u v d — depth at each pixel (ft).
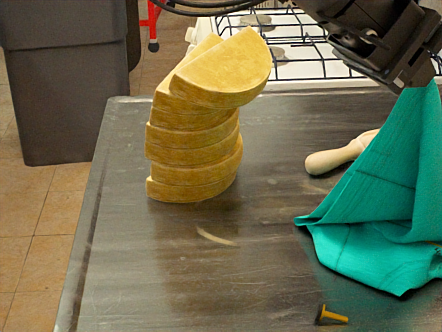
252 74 2.283
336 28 1.715
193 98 2.208
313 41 4.612
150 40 12.993
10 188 8.374
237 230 2.390
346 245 2.192
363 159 2.039
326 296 2.047
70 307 2.002
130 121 3.271
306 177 2.729
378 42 1.584
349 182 2.092
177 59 12.747
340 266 2.124
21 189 8.346
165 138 2.389
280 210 2.505
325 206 2.259
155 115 2.336
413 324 1.917
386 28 1.707
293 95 3.533
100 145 3.007
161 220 2.459
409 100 1.945
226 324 1.943
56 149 8.817
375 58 1.681
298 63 4.246
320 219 2.390
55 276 6.723
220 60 2.277
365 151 2.092
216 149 2.483
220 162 2.514
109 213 2.509
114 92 8.558
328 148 2.962
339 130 3.130
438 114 1.948
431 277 2.063
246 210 2.510
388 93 3.540
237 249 2.284
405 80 1.763
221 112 2.420
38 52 8.126
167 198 2.562
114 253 2.276
